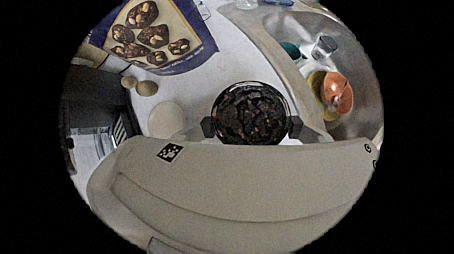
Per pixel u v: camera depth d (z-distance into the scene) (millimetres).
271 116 81
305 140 68
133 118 220
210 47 145
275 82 141
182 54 130
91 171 194
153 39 84
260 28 138
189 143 58
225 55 161
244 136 86
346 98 188
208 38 123
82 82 90
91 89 120
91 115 136
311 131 61
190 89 180
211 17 168
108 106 171
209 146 54
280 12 121
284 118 77
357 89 155
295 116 79
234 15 150
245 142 88
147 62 131
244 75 154
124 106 219
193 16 74
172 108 184
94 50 104
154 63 136
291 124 76
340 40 112
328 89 238
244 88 85
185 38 101
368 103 110
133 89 239
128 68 261
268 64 142
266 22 151
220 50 164
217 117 91
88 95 109
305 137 68
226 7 154
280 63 135
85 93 100
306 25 151
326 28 121
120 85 224
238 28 151
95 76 135
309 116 125
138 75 234
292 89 130
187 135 84
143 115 221
